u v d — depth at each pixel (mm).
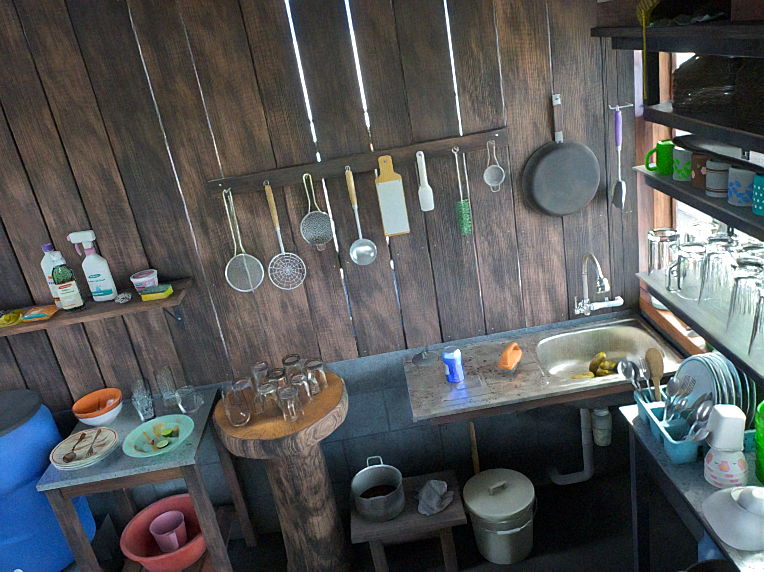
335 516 2466
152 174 2231
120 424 2395
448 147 2234
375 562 2399
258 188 2248
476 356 2426
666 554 2354
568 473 2780
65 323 2178
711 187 1346
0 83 2100
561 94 2211
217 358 2494
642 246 2484
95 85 2118
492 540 2396
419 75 2164
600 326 2477
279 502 2372
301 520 2365
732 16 1064
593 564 2368
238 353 2491
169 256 2338
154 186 2246
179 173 2235
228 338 2467
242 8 2061
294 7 2069
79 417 2393
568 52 2164
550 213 2312
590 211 2366
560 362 2499
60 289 2177
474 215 2347
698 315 1505
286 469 2288
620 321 2485
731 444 1549
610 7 1468
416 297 2449
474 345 2503
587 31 2143
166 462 2115
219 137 2199
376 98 2182
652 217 2349
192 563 2428
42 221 2269
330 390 2324
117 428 2371
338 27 2097
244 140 2208
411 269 2408
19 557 2285
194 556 2419
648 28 1276
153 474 2153
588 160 2243
